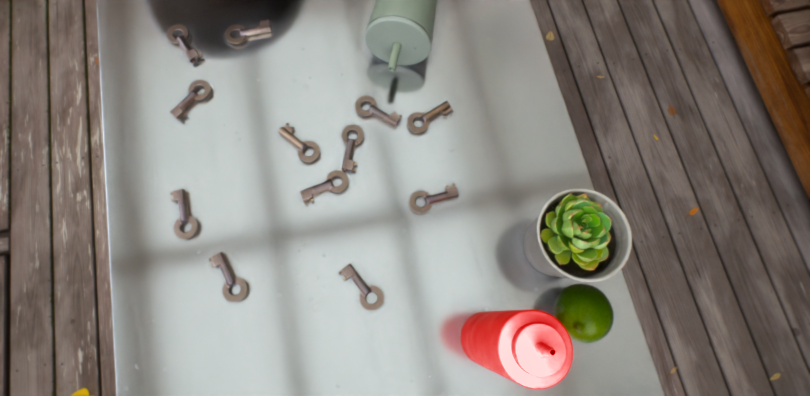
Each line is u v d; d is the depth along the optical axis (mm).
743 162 1416
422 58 533
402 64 552
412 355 469
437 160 525
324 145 528
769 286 1317
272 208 508
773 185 1399
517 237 503
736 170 1409
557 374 317
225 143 527
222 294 482
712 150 1425
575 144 532
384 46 525
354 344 471
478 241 501
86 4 1536
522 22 574
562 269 436
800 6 1311
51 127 1418
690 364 1259
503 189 517
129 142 526
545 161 526
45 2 1536
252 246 496
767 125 1451
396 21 483
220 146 526
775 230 1361
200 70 551
